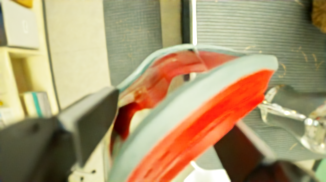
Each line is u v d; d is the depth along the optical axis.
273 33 0.186
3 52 0.645
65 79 1.091
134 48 0.991
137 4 0.905
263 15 0.181
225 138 0.057
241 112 0.056
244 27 0.188
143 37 0.967
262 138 0.236
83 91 1.111
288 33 0.184
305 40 0.184
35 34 0.871
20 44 0.756
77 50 1.021
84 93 1.115
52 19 0.959
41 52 0.904
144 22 0.938
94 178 1.380
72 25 0.968
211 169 0.259
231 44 0.196
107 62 1.037
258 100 0.065
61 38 0.999
